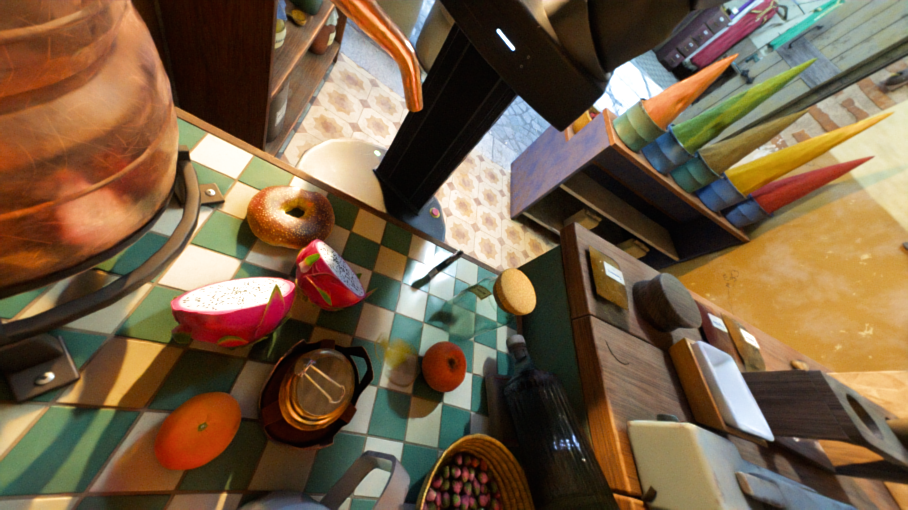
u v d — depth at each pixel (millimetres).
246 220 400
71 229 196
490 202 1925
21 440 263
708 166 1591
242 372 335
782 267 1752
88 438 276
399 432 392
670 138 1527
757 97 1377
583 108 523
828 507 376
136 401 294
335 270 353
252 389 333
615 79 4993
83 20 145
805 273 1684
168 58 786
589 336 472
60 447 269
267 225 383
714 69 1326
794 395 556
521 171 2080
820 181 1665
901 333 1438
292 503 249
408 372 429
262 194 398
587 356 463
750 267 1845
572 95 509
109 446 279
